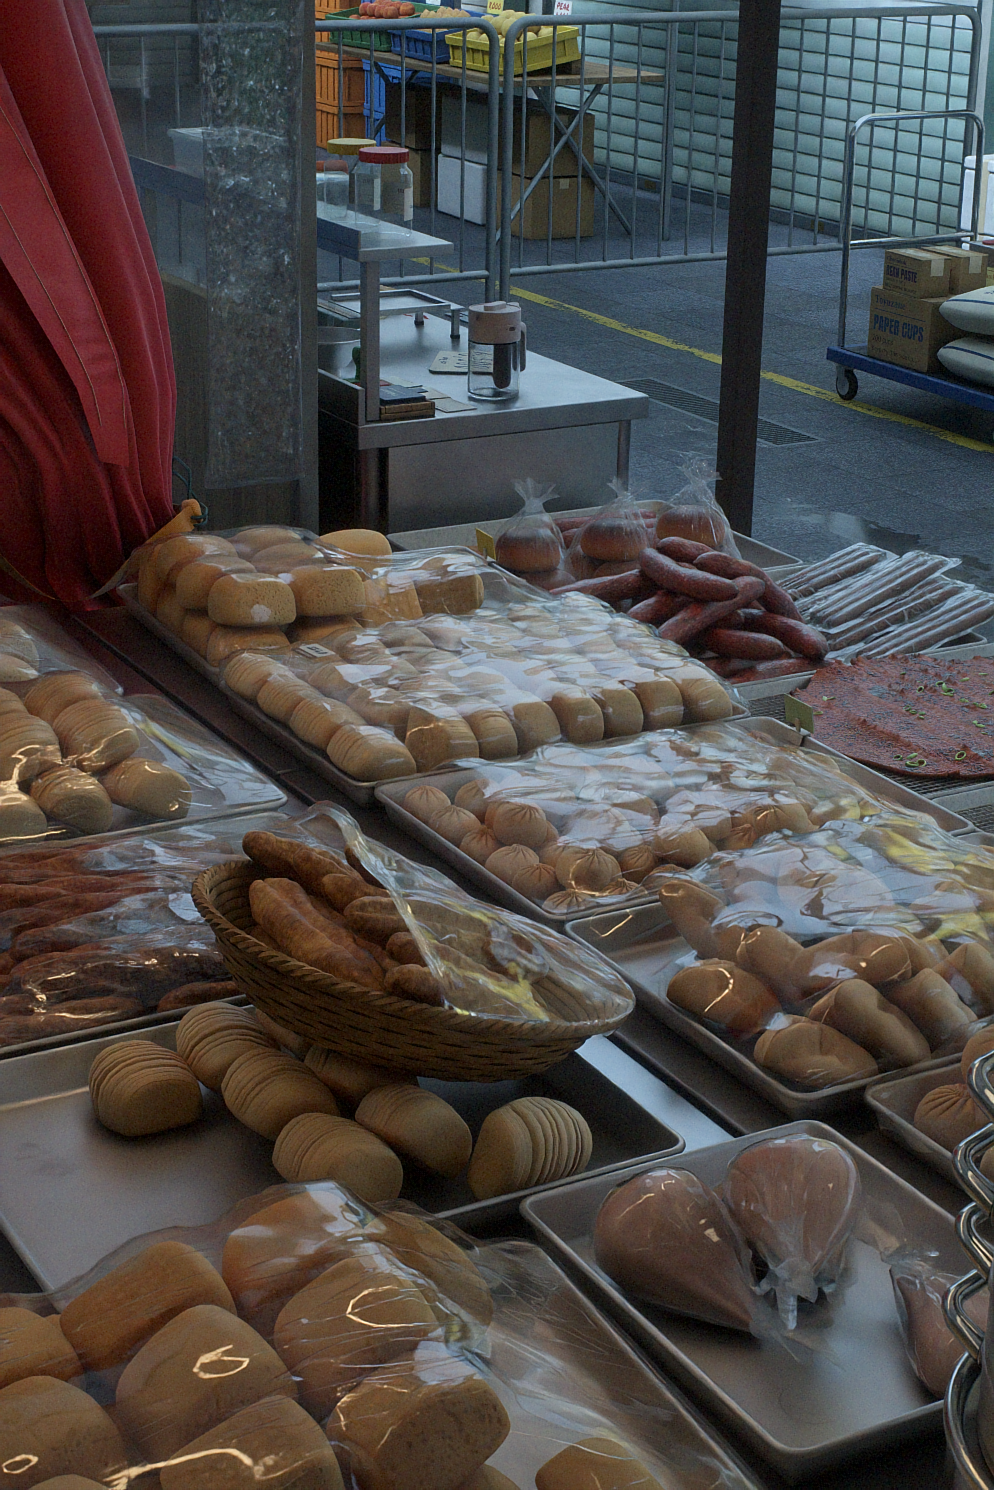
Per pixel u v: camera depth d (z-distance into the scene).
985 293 7.552
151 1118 2.142
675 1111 2.217
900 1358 1.863
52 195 3.355
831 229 11.329
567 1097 2.227
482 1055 2.063
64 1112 2.189
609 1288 1.869
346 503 4.130
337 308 4.618
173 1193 2.065
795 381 8.395
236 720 3.143
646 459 7.352
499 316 4.141
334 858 2.258
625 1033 2.357
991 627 5.885
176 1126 2.159
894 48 10.782
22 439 3.471
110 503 3.570
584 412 4.201
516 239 11.077
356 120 13.747
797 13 9.354
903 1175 2.120
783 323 9.360
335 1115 2.104
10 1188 2.068
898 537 6.606
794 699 3.009
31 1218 2.024
